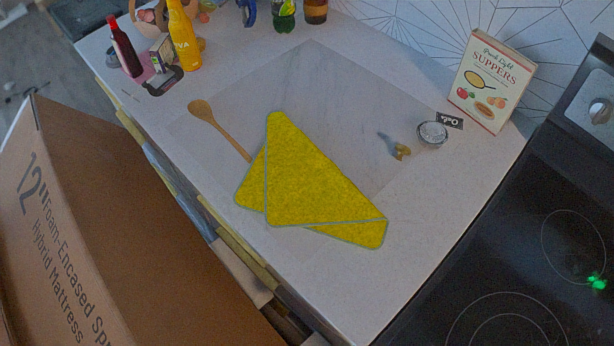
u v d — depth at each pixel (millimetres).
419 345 473
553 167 648
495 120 667
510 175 639
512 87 589
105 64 868
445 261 549
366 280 534
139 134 971
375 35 895
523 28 604
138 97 781
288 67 819
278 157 662
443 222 585
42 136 642
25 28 2880
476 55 617
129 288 518
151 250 652
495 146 678
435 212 597
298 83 785
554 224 573
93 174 701
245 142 691
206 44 889
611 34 468
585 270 517
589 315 471
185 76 816
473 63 634
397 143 683
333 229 580
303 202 607
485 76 627
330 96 759
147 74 825
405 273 538
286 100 754
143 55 874
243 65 830
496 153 668
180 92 783
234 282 790
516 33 623
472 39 603
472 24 690
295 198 612
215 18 965
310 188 623
